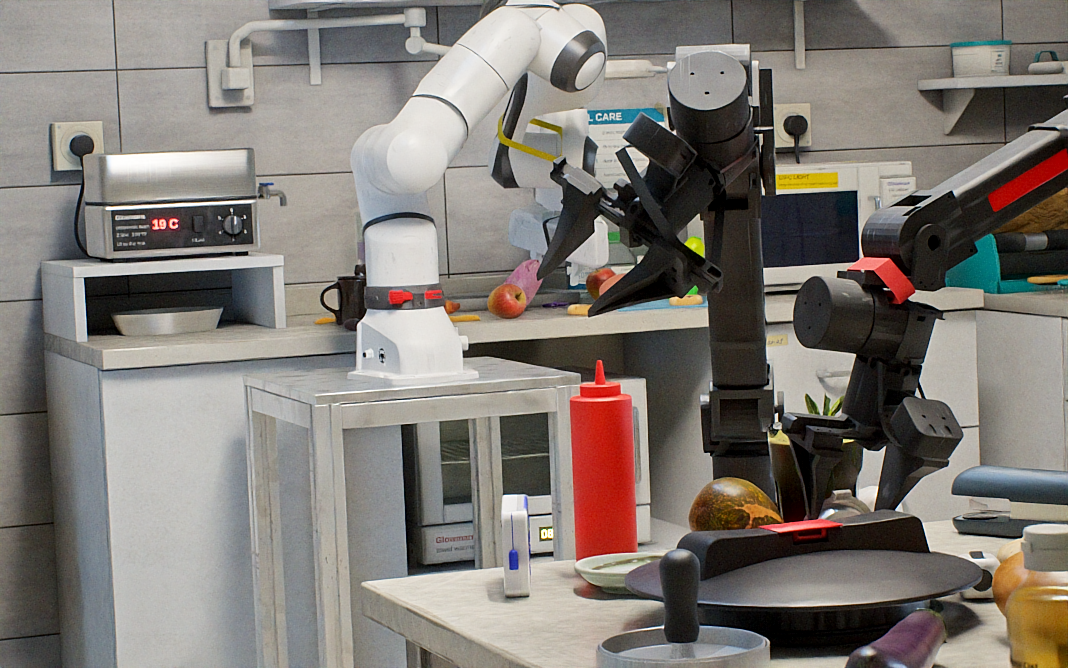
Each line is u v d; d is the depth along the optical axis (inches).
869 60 197.27
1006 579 74.27
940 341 179.65
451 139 150.27
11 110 173.63
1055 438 183.99
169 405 159.81
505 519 84.40
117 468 158.85
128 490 159.19
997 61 195.31
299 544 163.45
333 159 182.11
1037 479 92.01
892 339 83.49
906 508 179.48
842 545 78.84
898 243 83.28
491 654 76.97
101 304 175.90
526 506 85.75
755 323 94.38
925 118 199.37
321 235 182.14
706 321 171.81
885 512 80.50
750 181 93.17
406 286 150.91
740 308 94.12
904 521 79.44
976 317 192.97
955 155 200.55
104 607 161.80
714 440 97.29
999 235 192.03
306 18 176.61
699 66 78.78
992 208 84.92
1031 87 202.68
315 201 181.82
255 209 169.57
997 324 190.26
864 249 85.23
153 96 177.12
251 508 158.00
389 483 165.41
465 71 151.47
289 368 162.49
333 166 182.15
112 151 176.31
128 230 166.53
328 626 144.65
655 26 190.56
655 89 190.87
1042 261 203.21
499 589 86.53
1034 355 185.83
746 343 94.79
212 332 168.01
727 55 78.90
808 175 181.49
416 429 167.78
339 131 182.15
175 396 159.91
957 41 199.99
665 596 72.07
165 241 167.47
